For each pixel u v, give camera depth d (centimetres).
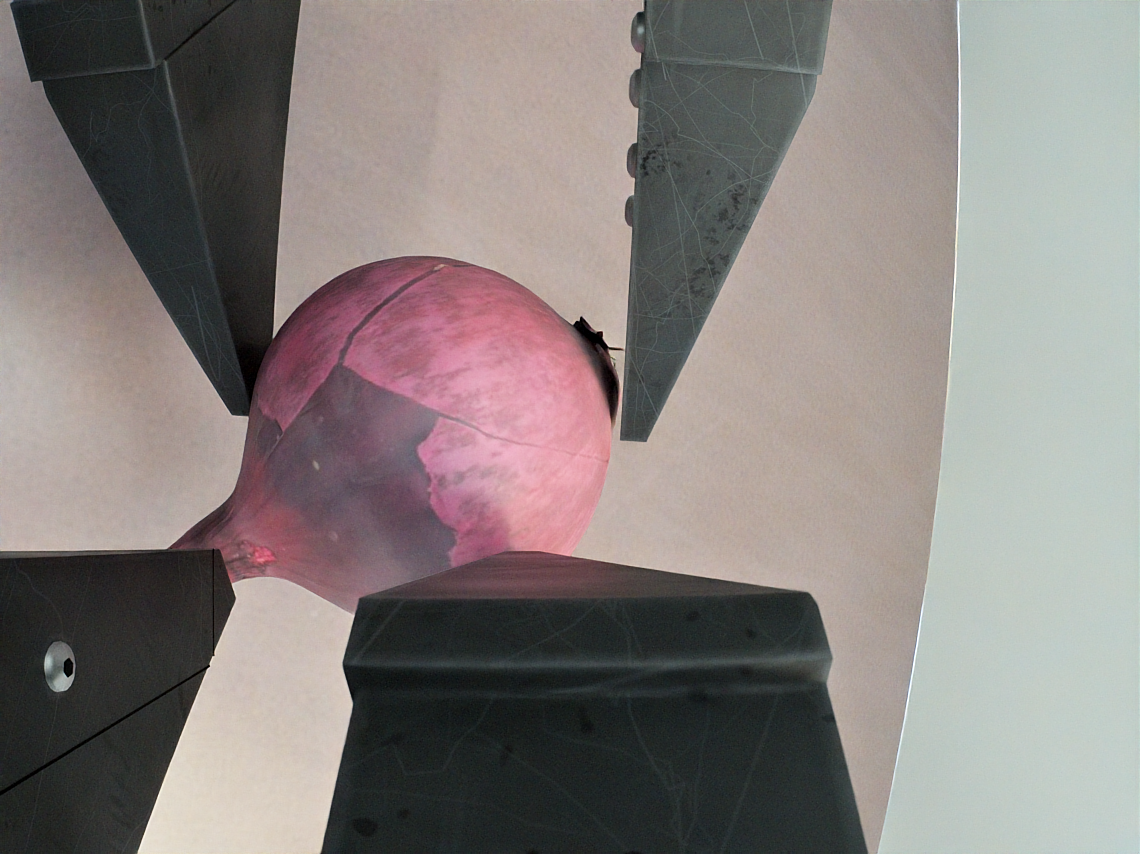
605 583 6.0
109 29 11.6
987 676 50.1
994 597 50.8
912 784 52.5
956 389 55.2
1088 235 49.0
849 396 48.8
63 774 8.5
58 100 12.7
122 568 10.5
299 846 29.5
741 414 43.2
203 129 13.9
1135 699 42.4
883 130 51.1
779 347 44.9
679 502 40.7
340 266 30.4
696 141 12.7
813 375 46.7
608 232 37.8
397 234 31.7
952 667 52.1
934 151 55.0
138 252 14.7
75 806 8.7
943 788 50.7
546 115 35.7
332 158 30.0
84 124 13.0
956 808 49.7
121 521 25.9
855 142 49.2
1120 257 47.1
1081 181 49.6
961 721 50.8
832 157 47.7
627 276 38.5
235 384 16.7
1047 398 50.0
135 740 10.4
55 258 24.4
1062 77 51.1
